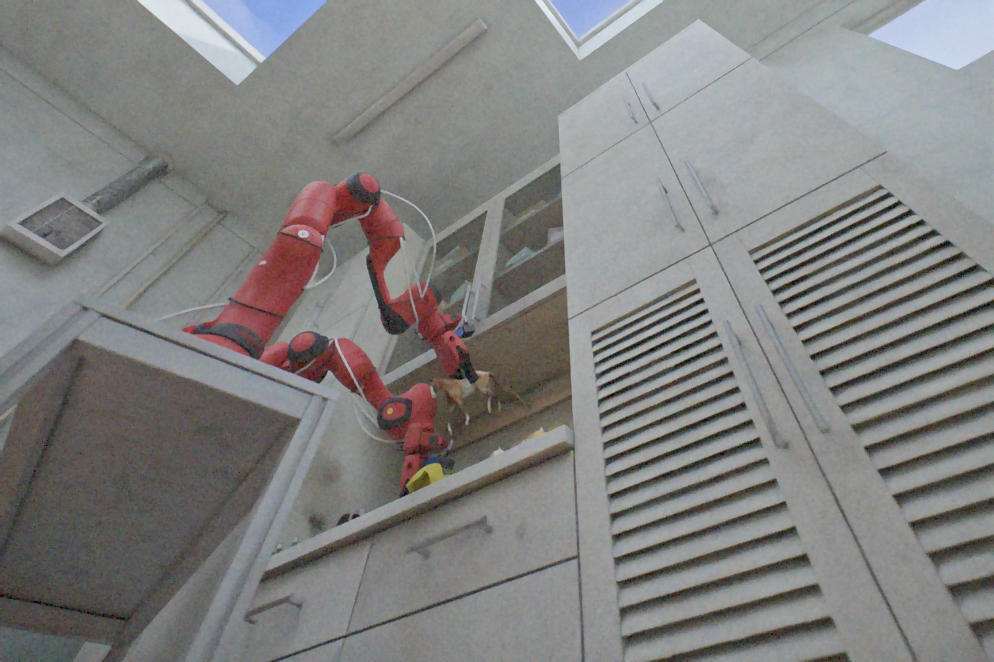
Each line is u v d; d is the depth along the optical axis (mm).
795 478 575
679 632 544
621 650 558
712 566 568
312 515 1325
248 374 645
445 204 2900
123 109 2549
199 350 628
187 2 2526
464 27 2358
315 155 2712
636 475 706
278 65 2440
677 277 942
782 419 632
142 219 2512
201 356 625
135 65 2428
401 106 2567
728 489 614
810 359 667
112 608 1056
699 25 1861
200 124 2601
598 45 2444
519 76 2492
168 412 695
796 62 2181
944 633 422
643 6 2455
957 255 683
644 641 558
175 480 790
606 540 659
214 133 2630
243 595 489
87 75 2450
